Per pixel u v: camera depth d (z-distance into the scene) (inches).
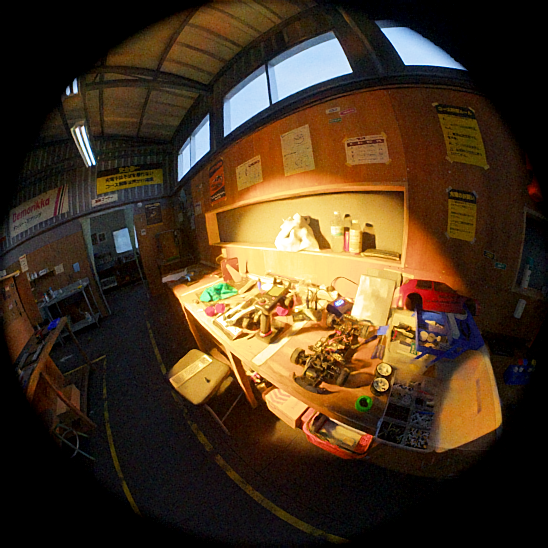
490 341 9.84
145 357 52.71
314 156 28.39
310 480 15.57
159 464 14.57
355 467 16.18
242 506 9.13
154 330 72.43
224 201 54.15
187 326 73.02
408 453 8.91
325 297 36.94
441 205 15.92
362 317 27.43
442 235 17.33
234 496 11.55
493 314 10.80
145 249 105.79
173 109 55.65
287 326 29.16
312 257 37.56
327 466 18.38
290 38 14.63
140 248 102.27
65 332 45.09
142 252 104.17
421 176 16.65
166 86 29.39
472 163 8.52
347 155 23.91
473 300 12.51
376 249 30.25
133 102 34.13
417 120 12.13
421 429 7.00
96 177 57.75
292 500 10.93
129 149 66.13
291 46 17.45
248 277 55.55
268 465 20.33
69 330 28.22
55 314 42.84
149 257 109.61
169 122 68.71
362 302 28.38
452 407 6.86
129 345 58.07
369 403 12.41
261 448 24.92
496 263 9.86
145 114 49.41
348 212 33.30
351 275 32.18
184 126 72.63
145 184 91.83
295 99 26.86
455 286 17.17
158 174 97.44
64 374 23.24
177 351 59.11
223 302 37.11
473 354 10.95
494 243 9.65
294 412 26.56
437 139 11.47
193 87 37.63
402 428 7.98
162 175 100.48
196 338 51.30
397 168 19.04
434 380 11.62
